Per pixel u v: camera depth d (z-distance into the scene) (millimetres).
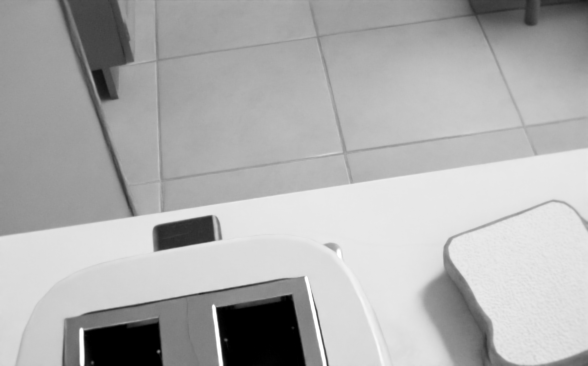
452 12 2173
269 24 2205
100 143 1260
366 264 602
